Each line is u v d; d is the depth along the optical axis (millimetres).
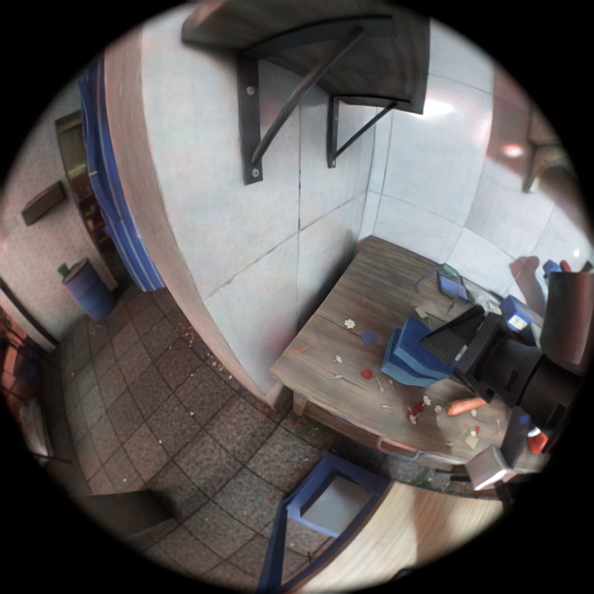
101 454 345
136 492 241
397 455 196
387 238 573
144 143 61
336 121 190
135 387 777
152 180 81
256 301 241
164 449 548
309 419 761
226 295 186
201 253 137
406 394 222
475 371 107
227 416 759
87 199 1583
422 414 191
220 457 586
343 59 58
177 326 1166
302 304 405
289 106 79
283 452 635
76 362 746
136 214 170
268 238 206
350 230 507
